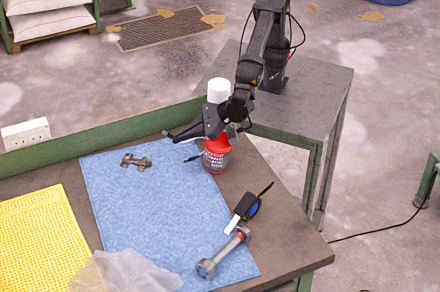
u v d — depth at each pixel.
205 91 2.149
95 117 3.311
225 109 1.651
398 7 4.107
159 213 1.727
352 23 3.966
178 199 1.763
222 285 1.567
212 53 3.721
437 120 3.330
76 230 1.683
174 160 1.870
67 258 1.619
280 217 1.728
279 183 1.816
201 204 1.752
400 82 3.553
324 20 3.984
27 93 3.442
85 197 1.769
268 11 1.765
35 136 1.782
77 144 1.850
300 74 2.222
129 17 3.978
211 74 2.215
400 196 2.950
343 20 3.988
